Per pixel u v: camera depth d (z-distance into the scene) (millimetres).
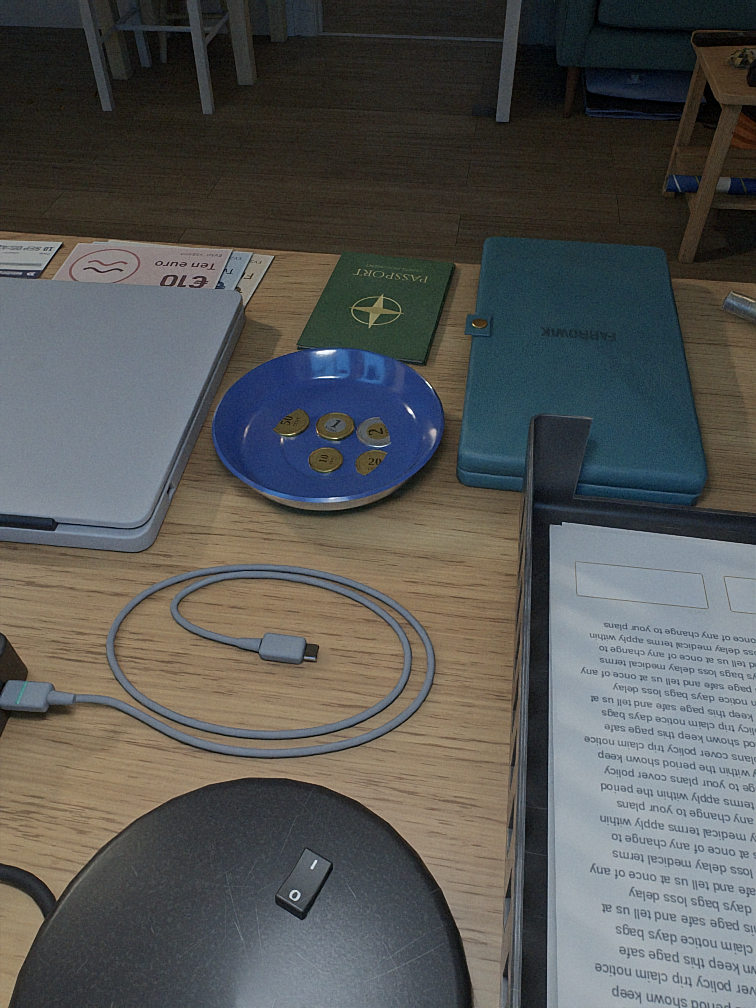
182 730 331
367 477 420
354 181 2324
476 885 287
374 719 333
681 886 277
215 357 478
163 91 2851
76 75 2978
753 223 2117
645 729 318
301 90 2840
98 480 405
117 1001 246
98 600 378
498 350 470
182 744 327
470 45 3158
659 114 2592
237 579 386
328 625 366
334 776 316
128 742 327
